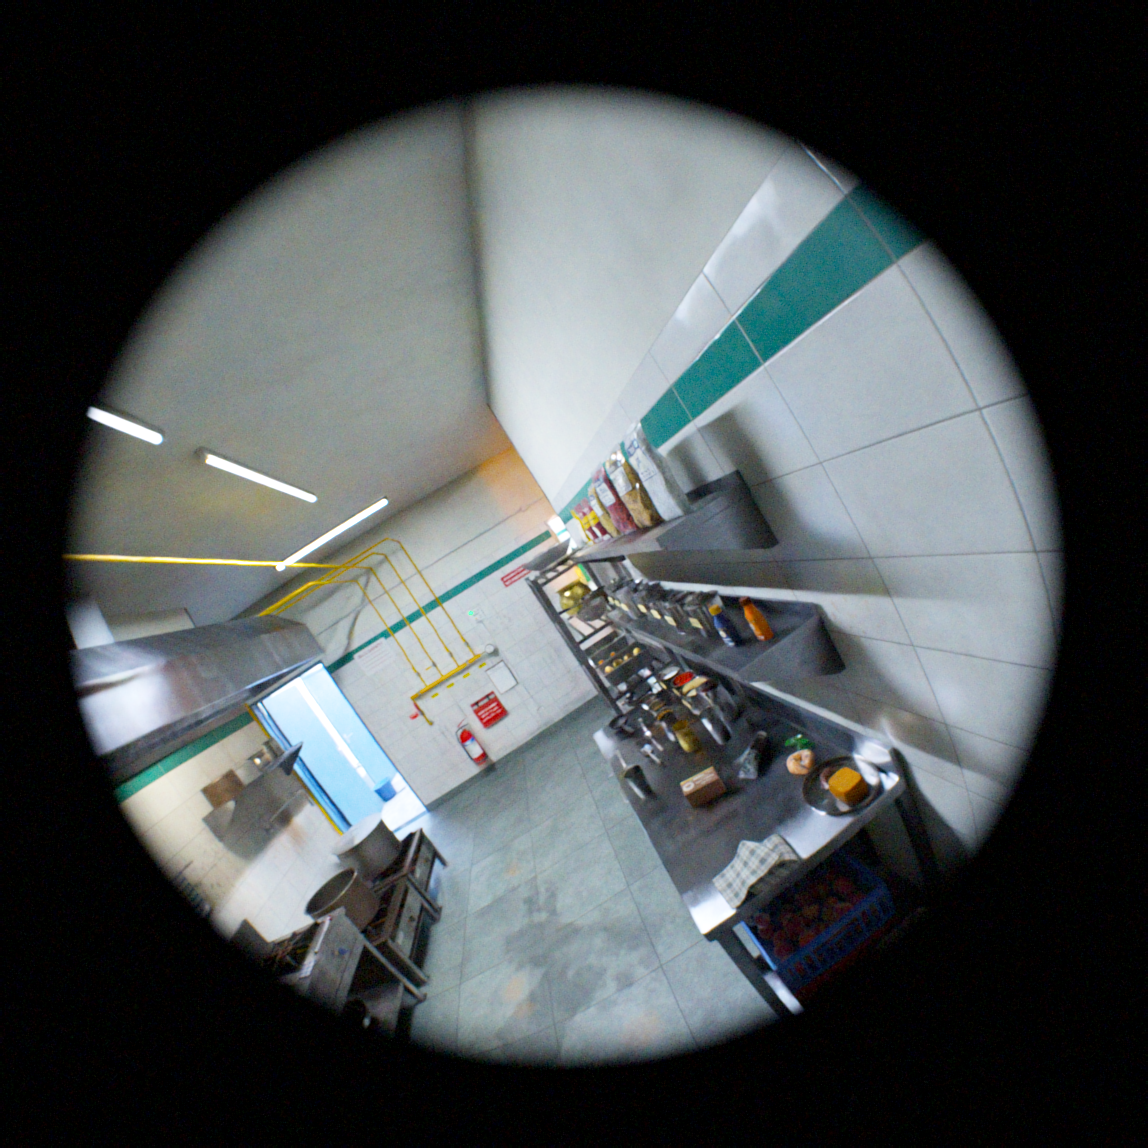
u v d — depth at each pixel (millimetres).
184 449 1625
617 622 2043
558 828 3122
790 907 1263
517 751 4778
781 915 1255
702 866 1123
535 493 4787
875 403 568
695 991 1491
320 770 4804
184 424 1496
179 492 1862
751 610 1012
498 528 4740
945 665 706
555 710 4830
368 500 3691
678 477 1244
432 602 4650
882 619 806
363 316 1603
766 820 1144
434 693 4659
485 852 3329
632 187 710
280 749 3090
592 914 2186
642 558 2012
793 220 500
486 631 4726
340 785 4991
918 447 545
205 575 2932
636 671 2451
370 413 2358
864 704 1023
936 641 700
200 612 3563
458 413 3095
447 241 1476
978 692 657
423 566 4640
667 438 1169
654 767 1697
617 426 1411
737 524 962
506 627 4754
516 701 4773
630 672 2445
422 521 4636
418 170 1109
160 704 1633
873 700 978
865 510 699
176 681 1798
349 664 4542
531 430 2505
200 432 1603
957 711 728
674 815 1380
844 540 787
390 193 1138
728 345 762
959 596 608
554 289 1226
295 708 5121
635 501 1211
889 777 1019
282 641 2890
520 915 2456
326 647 4514
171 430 1473
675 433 1117
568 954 2005
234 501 2288
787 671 982
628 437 1038
